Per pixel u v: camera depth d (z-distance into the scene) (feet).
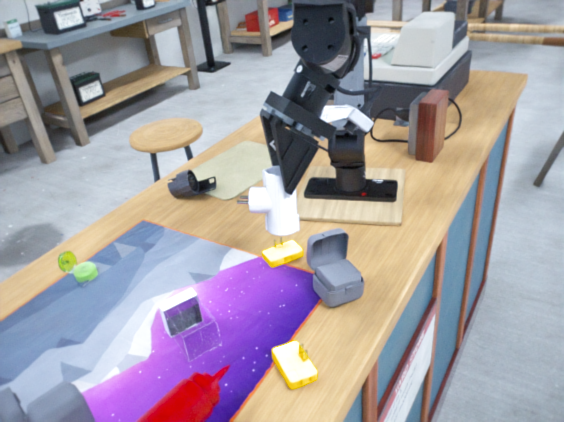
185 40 14.674
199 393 1.870
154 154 6.774
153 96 15.371
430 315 3.527
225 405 2.009
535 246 7.382
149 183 10.347
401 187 3.292
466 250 4.643
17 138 12.872
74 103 11.934
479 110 4.354
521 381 5.430
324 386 2.044
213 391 1.911
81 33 11.549
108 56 14.721
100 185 10.486
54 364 2.287
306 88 1.984
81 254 3.037
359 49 1.970
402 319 2.985
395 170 3.500
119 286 2.730
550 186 8.758
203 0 16.301
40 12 11.371
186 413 1.816
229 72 16.831
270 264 2.725
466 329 5.714
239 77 16.221
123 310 2.559
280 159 2.029
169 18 13.942
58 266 2.952
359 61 2.812
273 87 14.994
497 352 5.794
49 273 2.901
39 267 2.962
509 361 5.670
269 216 2.212
